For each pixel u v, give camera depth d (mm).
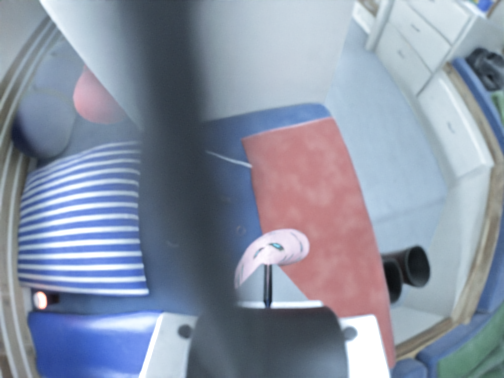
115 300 482
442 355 359
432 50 828
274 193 542
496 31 450
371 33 1277
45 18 573
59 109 541
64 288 436
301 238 335
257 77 504
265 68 479
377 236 1005
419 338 475
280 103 619
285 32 384
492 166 634
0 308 335
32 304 477
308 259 488
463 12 481
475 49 592
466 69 671
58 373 354
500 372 229
